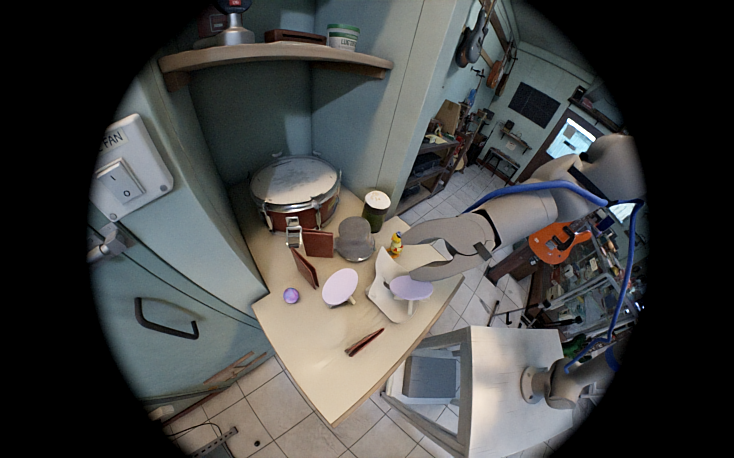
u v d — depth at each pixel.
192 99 0.284
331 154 0.633
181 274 0.173
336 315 0.370
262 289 0.353
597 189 0.094
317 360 0.303
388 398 0.687
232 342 0.396
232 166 0.521
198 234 0.168
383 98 0.353
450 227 0.201
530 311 1.208
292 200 0.408
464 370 0.330
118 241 0.078
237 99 0.380
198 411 0.503
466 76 1.584
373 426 0.695
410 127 0.349
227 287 0.264
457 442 0.227
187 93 0.232
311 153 0.749
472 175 2.979
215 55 0.109
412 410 0.489
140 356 0.151
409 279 0.383
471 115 1.634
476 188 2.651
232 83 0.335
